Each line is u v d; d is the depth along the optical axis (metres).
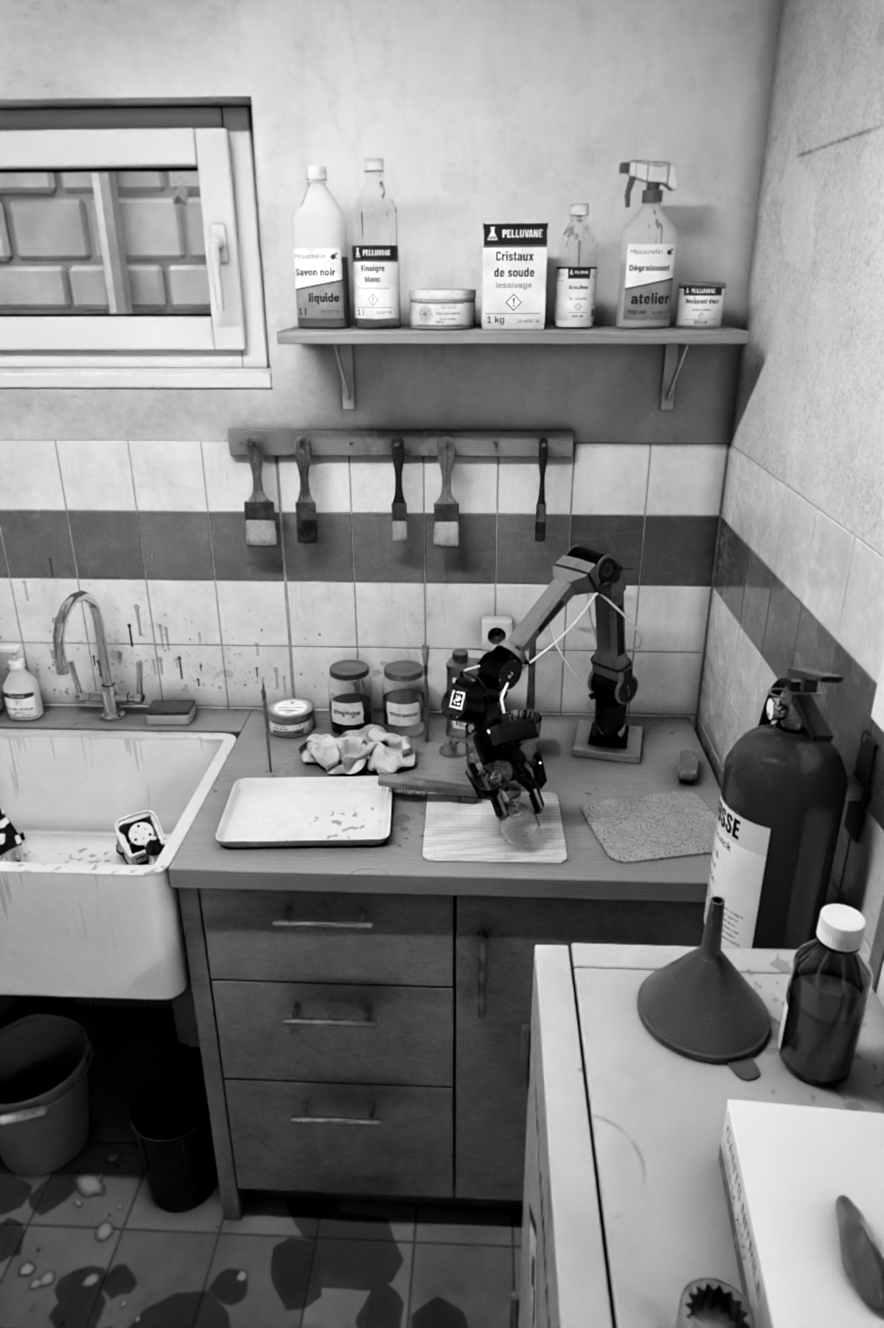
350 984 1.643
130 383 1.819
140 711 2.073
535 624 1.632
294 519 1.907
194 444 1.857
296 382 1.802
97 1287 1.783
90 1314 1.739
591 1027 0.815
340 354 1.772
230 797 1.695
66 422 1.854
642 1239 0.638
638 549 1.896
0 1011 2.171
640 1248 0.632
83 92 1.626
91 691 2.029
